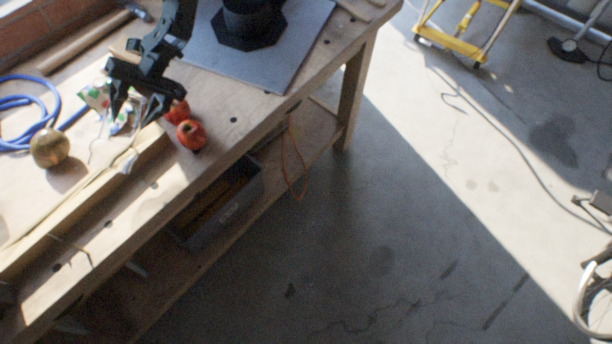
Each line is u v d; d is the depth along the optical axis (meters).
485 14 2.390
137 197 0.789
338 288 1.555
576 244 1.661
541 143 1.918
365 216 1.711
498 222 1.706
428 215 1.718
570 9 2.319
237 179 1.515
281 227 1.680
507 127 1.964
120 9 1.073
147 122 0.726
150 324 1.311
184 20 0.645
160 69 0.676
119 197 0.788
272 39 0.992
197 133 0.803
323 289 1.552
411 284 1.567
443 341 1.463
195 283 1.556
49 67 0.936
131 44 0.712
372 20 1.064
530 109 2.024
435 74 2.137
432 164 1.849
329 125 1.656
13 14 0.895
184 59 0.966
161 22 0.636
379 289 1.555
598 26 2.273
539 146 1.909
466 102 2.041
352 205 1.737
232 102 0.915
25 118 0.884
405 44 2.250
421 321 1.497
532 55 2.220
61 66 0.965
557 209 1.741
